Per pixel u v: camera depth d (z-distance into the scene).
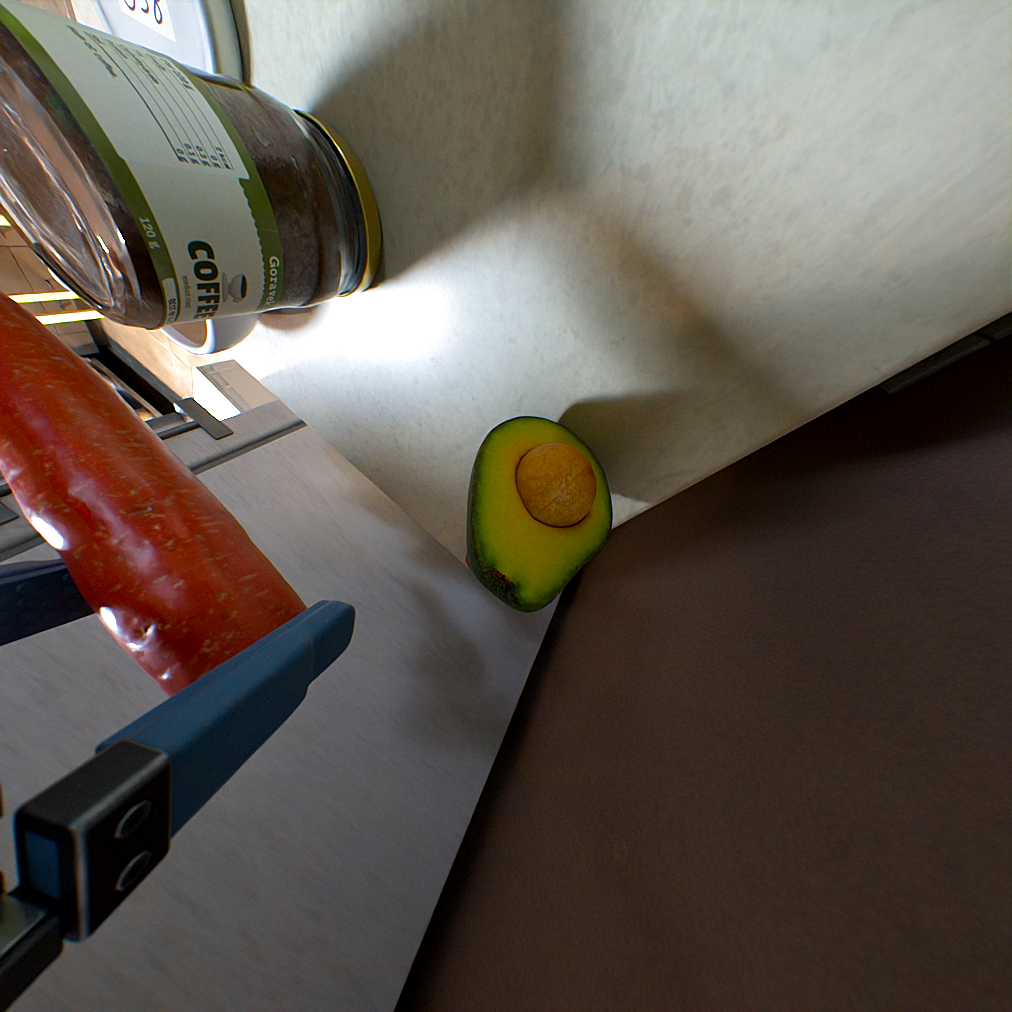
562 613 0.703
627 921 0.252
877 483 0.349
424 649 0.478
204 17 0.131
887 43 0.079
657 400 0.149
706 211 0.108
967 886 0.161
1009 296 0.091
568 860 0.321
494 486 0.125
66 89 0.076
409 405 0.221
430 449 0.237
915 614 0.249
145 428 0.101
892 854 0.183
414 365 0.200
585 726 0.426
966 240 0.089
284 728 0.358
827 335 0.112
